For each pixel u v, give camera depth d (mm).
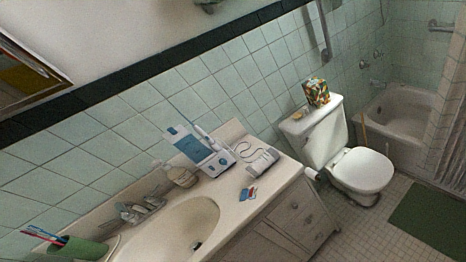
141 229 775
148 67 679
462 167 1252
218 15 761
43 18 507
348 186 1305
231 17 794
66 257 726
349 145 1900
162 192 866
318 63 1205
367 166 1315
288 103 1171
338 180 1342
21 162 575
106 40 594
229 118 957
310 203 1058
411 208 1580
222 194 820
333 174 1378
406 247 1419
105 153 695
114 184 749
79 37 558
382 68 1740
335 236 1540
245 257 868
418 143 1422
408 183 1727
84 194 701
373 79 1656
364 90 1685
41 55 528
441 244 1391
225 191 828
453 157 1286
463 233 1414
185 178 839
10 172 569
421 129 1977
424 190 1658
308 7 1005
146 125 743
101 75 616
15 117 535
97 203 737
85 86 598
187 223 882
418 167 1642
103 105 643
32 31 504
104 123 662
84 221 719
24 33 498
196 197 840
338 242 1509
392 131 1532
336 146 1431
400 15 1492
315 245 1339
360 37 1372
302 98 1232
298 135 1092
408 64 1733
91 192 712
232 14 792
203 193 838
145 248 794
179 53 721
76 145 638
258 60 938
